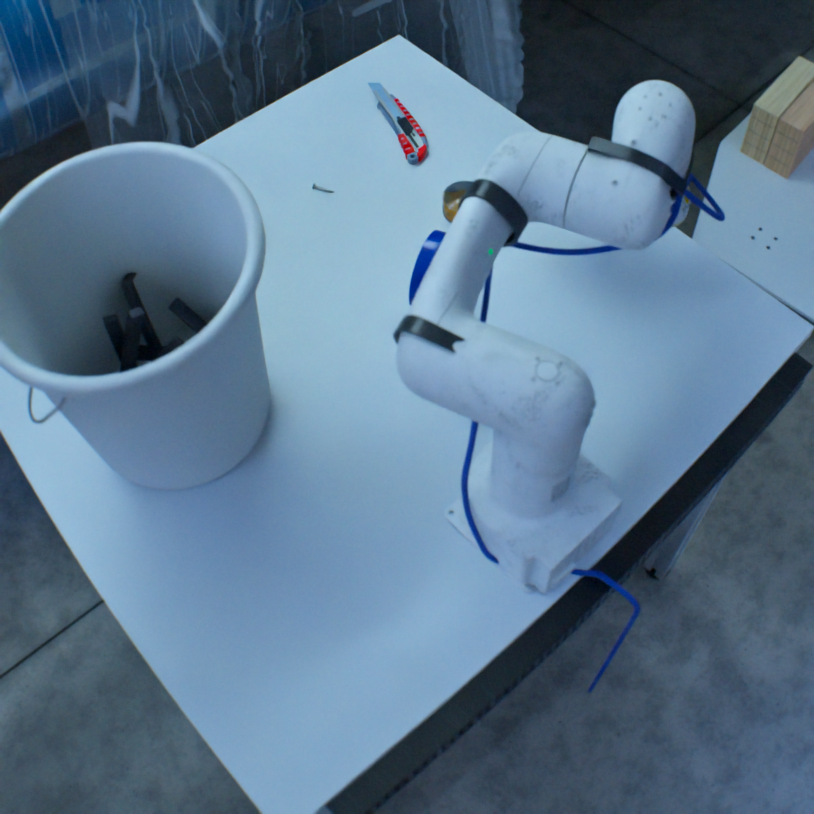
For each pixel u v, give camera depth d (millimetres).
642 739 1450
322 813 798
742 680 1535
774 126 2335
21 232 803
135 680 1448
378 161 1257
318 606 815
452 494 916
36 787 1295
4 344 686
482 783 1380
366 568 849
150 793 1307
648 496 925
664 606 1647
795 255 2211
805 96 2378
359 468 930
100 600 1553
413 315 731
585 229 810
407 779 733
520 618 822
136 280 961
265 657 771
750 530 1769
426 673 775
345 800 681
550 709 1489
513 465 750
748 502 1816
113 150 853
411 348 721
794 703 1498
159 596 801
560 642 841
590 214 797
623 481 937
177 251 947
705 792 1376
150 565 824
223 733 711
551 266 1143
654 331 1080
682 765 1414
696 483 941
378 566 852
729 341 1074
